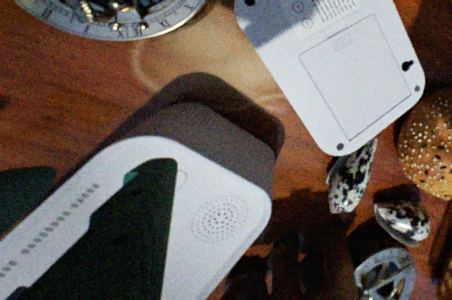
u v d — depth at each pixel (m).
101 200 0.082
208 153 0.095
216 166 0.094
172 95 0.117
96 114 0.106
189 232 0.094
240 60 0.128
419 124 0.157
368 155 0.149
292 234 0.150
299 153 0.147
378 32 0.121
